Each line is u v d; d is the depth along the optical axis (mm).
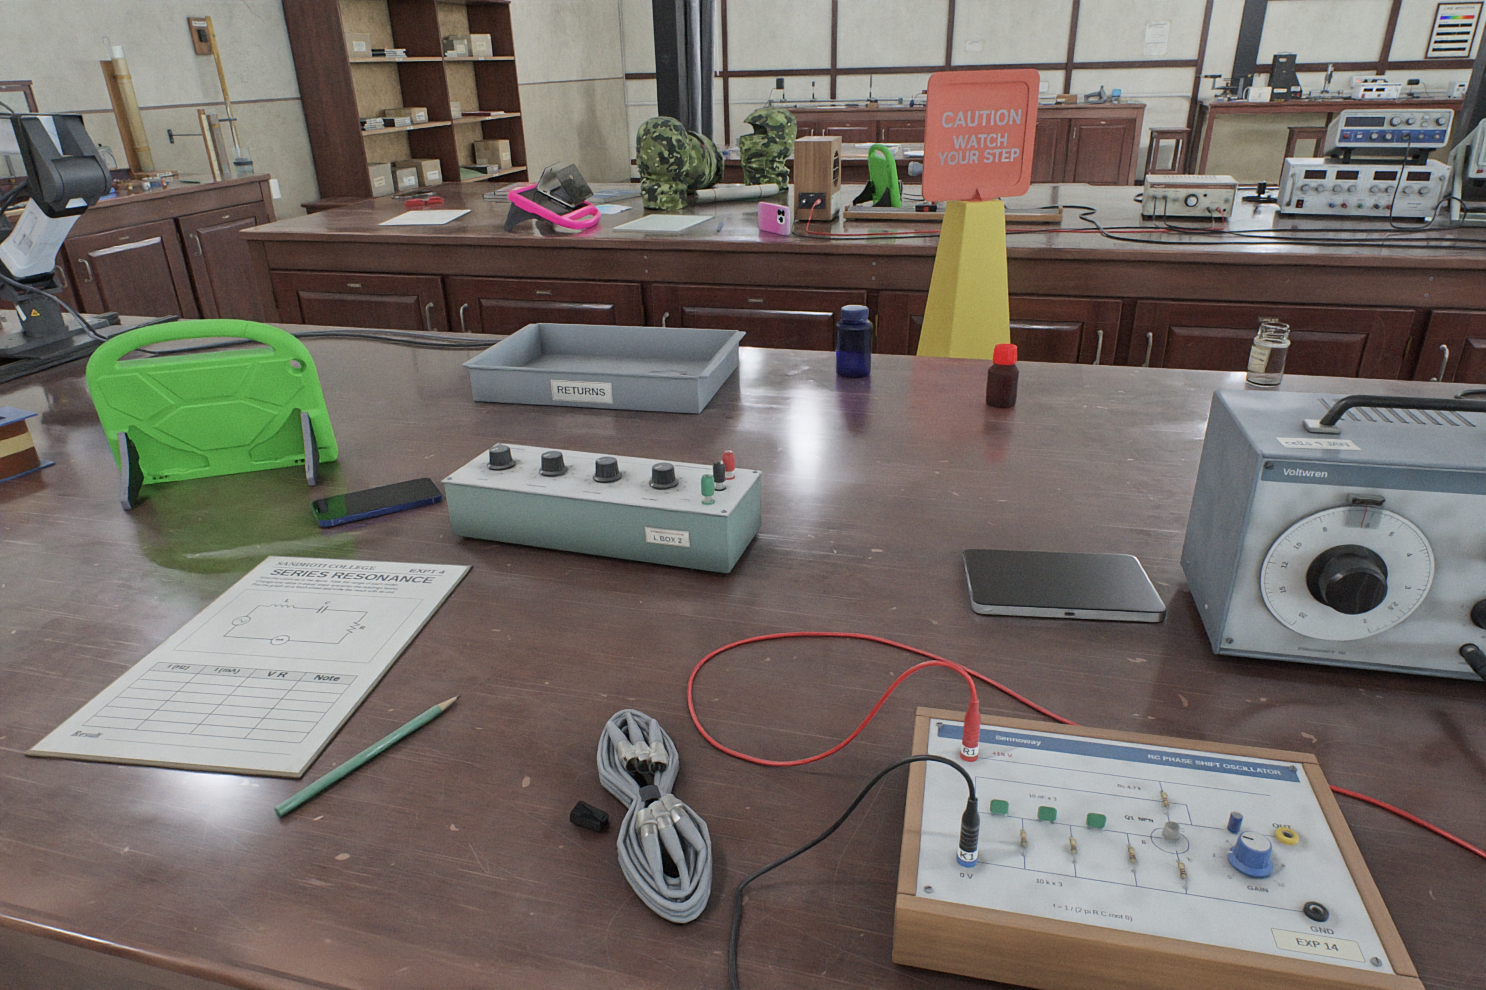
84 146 1486
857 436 1215
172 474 1132
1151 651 765
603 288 2710
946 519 992
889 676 743
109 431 1083
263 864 583
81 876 578
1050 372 1437
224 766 662
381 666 768
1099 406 1294
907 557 919
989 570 876
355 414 1341
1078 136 9196
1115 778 568
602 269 2701
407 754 673
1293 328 2281
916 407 1309
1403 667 717
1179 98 9463
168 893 564
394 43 6773
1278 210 2790
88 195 1502
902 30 9864
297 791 641
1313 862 506
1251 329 2312
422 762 665
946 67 9875
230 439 1127
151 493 1105
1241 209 2825
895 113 9552
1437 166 2514
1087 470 1098
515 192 2734
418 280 2857
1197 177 2737
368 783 647
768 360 1531
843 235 2586
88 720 713
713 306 2645
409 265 2860
